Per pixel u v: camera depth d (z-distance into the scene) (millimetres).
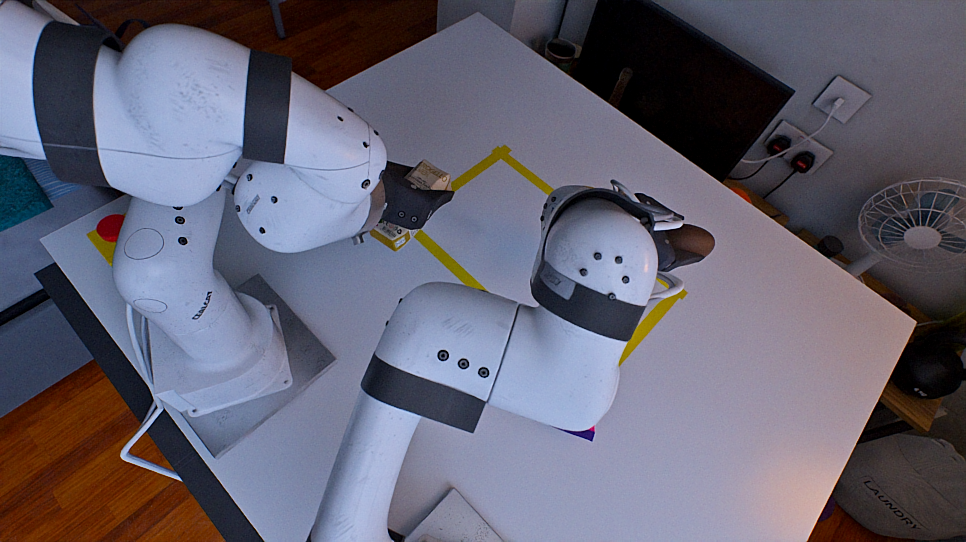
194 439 641
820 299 868
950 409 1373
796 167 1324
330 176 349
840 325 846
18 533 1283
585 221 338
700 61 1245
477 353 344
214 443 629
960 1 954
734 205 955
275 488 624
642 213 420
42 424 1415
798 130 1296
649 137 1020
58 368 1411
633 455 697
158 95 285
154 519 1334
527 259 838
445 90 1019
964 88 1023
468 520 620
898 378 1177
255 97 304
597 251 326
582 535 639
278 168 358
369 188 378
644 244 331
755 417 746
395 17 2515
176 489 1375
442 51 1078
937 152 1118
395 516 625
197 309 493
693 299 837
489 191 901
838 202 1337
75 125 283
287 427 662
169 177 319
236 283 755
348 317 749
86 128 286
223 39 312
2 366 1273
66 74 274
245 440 648
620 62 1408
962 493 1204
